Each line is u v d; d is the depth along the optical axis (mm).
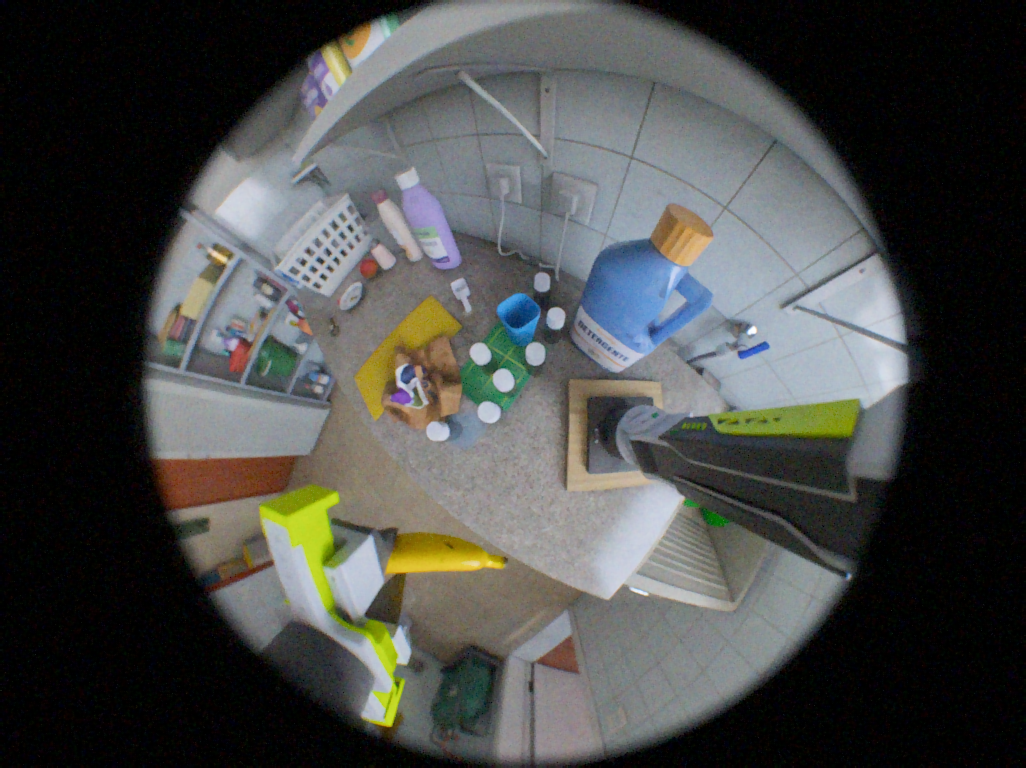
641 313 190
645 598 521
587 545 289
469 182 309
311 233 295
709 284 219
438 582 929
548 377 377
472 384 377
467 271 456
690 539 428
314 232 302
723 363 310
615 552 279
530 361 307
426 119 166
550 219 321
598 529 297
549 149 180
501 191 276
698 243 100
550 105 113
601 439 311
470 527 308
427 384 346
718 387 351
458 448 349
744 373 275
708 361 344
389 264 475
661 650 243
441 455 346
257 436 608
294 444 952
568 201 237
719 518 416
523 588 920
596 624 577
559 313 314
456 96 120
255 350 527
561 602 868
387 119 162
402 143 229
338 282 491
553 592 900
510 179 260
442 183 335
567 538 296
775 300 138
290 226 520
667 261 133
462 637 757
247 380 556
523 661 658
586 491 319
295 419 925
